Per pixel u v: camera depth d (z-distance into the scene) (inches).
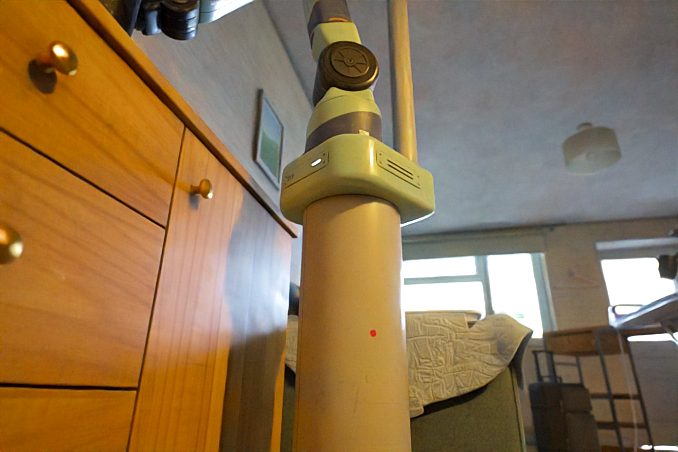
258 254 32.63
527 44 92.38
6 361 13.16
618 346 137.15
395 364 22.65
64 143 15.86
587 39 90.78
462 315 42.04
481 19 86.52
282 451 41.91
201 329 24.04
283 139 86.86
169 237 21.76
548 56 95.49
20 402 13.50
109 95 18.33
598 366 163.17
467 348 39.97
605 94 106.94
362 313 22.76
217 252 26.47
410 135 35.22
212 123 59.63
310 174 25.79
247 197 31.44
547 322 178.32
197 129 24.55
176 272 22.12
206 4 29.91
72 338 15.58
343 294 23.17
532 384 117.52
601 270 175.21
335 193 25.37
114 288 17.79
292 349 44.29
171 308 21.48
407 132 35.26
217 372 25.40
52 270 14.97
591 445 106.99
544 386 112.91
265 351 32.55
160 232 21.07
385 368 22.13
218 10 31.16
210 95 59.67
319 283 24.02
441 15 85.80
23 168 14.18
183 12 28.28
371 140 25.10
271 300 34.49
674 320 92.90
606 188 154.06
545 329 177.90
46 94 15.26
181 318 22.25
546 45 92.54
